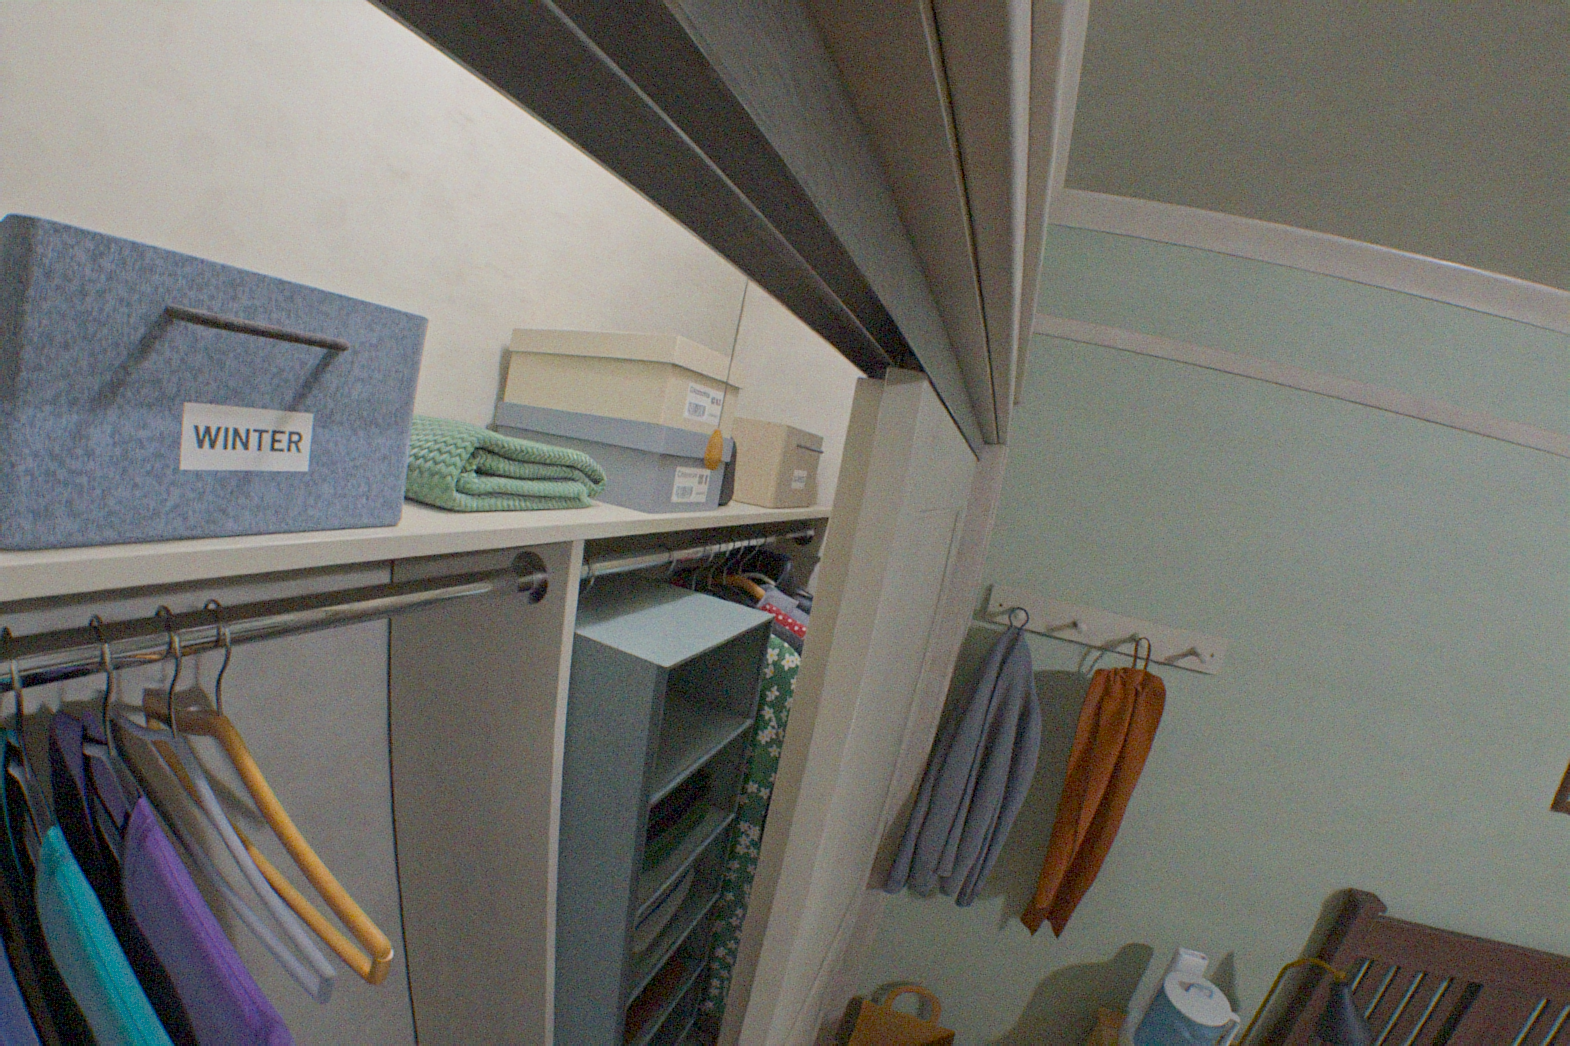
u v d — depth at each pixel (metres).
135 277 0.216
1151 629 1.275
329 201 0.551
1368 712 1.102
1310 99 0.692
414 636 0.745
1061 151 1.050
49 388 0.192
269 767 0.621
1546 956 0.883
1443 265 0.934
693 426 0.836
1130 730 1.206
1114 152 1.026
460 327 0.789
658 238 1.169
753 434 1.175
